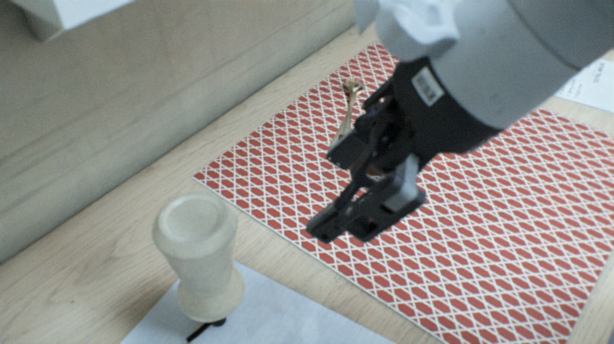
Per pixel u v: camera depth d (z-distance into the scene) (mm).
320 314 597
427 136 316
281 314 597
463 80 291
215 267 477
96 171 703
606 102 872
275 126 827
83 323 591
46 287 624
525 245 665
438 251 658
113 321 593
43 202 659
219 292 521
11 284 627
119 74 664
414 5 274
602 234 678
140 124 727
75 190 689
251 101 876
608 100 876
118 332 583
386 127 342
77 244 668
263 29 843
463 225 688
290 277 633
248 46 833
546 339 576
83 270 640
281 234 676
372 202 318
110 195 727
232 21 780
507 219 695
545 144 799
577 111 858
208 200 486
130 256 655
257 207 709
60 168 656
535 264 645
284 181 743
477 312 599
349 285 626
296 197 721
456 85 294
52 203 670
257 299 610
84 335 581
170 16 687
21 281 630
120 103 684
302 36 936
